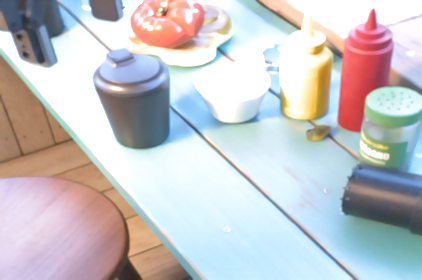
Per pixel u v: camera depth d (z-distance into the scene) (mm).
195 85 1120
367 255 860
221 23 1180
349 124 1015
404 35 1115
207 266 858
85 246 1151
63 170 2305
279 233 891
